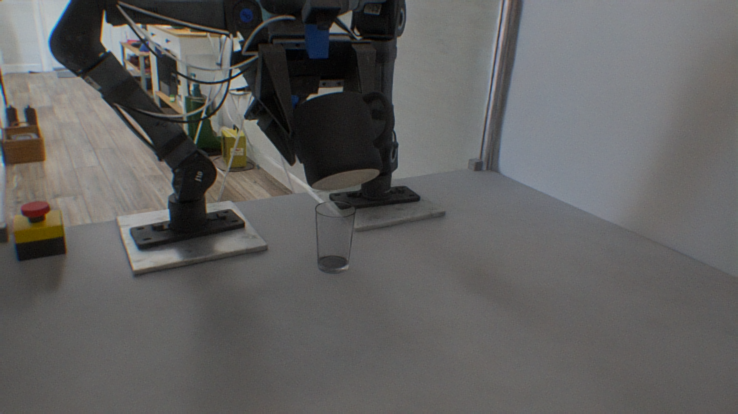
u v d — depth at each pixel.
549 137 1.232
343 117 0.536
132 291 0.775
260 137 3.538
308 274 0.848
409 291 0.817
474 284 0.848
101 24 0.743
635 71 1.028
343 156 0.526
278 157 3.325
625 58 1.043
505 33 1.278
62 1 6.349
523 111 1.291
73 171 3.293
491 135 1.383
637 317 0.784
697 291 0.866
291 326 0.717
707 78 0.917
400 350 0.682
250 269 0.853
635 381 0.651
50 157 3.516
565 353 0.695
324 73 0.637
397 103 2.164
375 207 1.097
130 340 0.670
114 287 0.782
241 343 0.677
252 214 1.056
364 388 0.613
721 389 0.646
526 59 1.261
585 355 0.693
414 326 0.732
